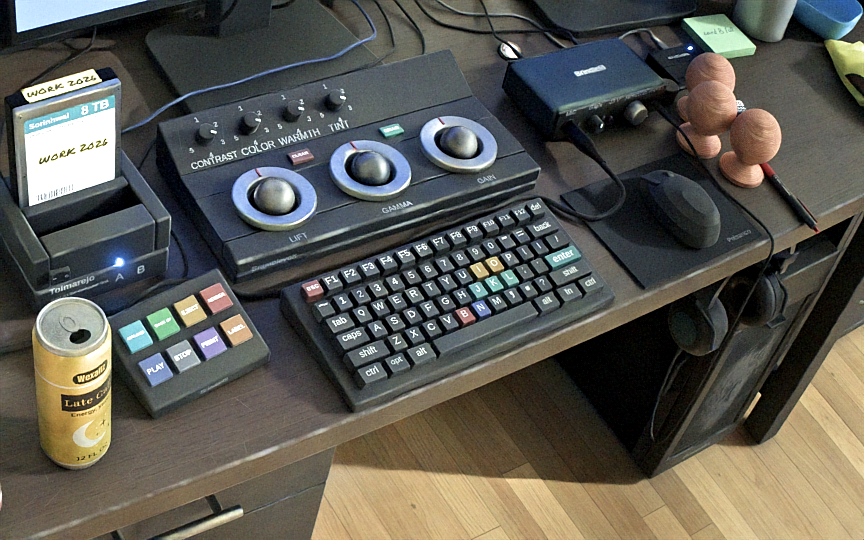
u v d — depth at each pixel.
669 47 1.376
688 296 1.330
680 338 1.350
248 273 1.101
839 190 1.192
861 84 1.288
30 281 1.059
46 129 1.024
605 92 1.234
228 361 1.025
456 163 1.161
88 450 0.946
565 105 1.218
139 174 1.104
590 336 1.093
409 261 1.081
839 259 1.694
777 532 1.701
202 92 1.282
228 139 1.187
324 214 1.125
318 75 1.305
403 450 1.856
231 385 1.029
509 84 1.282
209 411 1.010
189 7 1.417
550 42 1.378
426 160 1.177
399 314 1.055
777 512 1.727
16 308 1.096
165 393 1.002
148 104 1.297
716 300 1.317
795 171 1.214
